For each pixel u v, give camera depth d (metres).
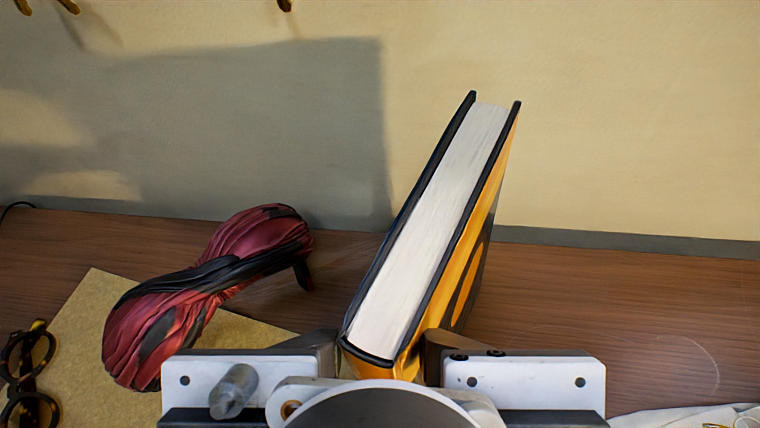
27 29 0.344
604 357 0.374
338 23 0.295
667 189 0.384
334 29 0.300
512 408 0.115
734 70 0.278
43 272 0.504
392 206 0.479
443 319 0.231
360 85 0.339
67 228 0.536
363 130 0.382
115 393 0.409
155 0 0.303
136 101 0.397
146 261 0.493
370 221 0.514
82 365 0.429
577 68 0.295
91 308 0.464
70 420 0.401
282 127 0.396
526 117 0.339
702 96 0.298
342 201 0.486
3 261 0.521
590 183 0.394
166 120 0.414
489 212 0.265
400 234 0.198
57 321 0.461
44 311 0.474
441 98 0.337
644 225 0.434
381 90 0.340
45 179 0.554
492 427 0.093
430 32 0.290
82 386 0.417
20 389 0.419
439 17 0.280
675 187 0.380
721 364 0.359
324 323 0.424
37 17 0.333
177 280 0.307
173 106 0.395
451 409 0.088
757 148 0.329
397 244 0.193
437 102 0.341
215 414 0.099
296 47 0.318
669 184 0.378
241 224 0.328
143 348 0.289
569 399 0.115
